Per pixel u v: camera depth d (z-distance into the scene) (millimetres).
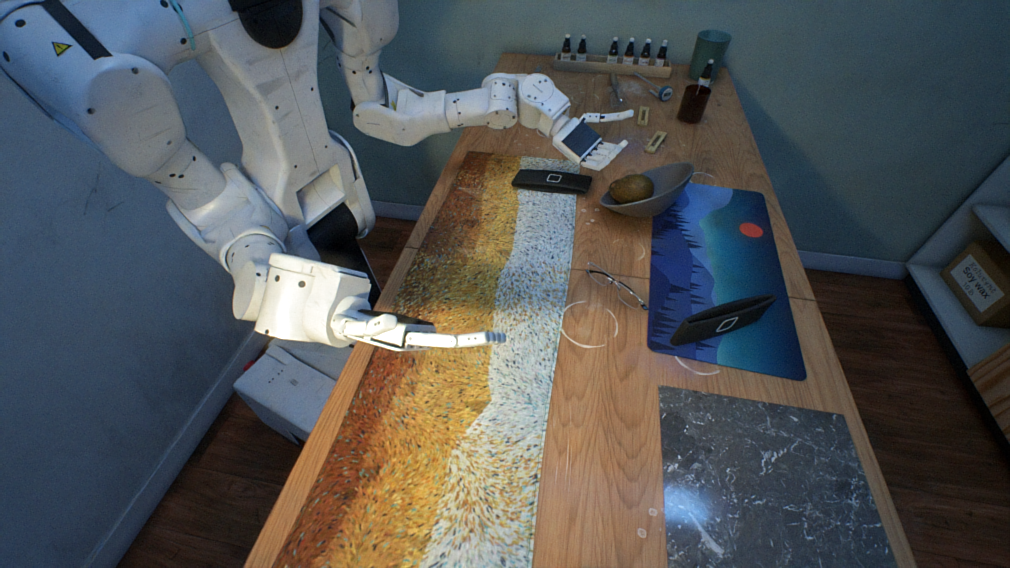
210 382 1593
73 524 1181
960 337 1711
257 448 1550
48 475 1104
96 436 1210
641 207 893
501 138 1231
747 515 573
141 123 515
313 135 758
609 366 728
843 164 1746
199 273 1478
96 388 1192
